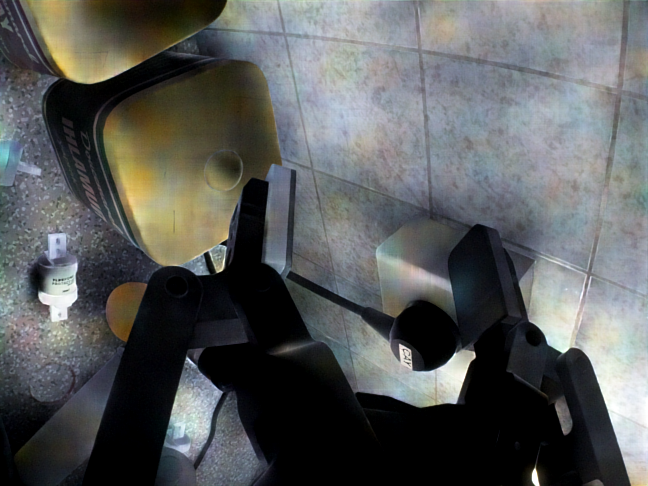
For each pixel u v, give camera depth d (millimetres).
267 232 128
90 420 362
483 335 151
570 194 229
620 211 213
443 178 283
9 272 321
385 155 306
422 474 102
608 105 191
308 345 107
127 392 89
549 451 136
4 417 346
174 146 248
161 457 84
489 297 151
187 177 260
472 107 242
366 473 89
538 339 137
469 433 112
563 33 187
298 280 345
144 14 210
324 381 101
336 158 340
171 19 221
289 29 300
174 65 269
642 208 203
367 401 110
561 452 132
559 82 202
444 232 297
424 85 256
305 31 292
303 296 493
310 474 93
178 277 107
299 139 357
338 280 428
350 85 293
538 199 244
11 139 294
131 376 91
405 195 313
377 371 473
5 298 324
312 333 527
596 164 210
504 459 104
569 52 190
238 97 265
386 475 90
